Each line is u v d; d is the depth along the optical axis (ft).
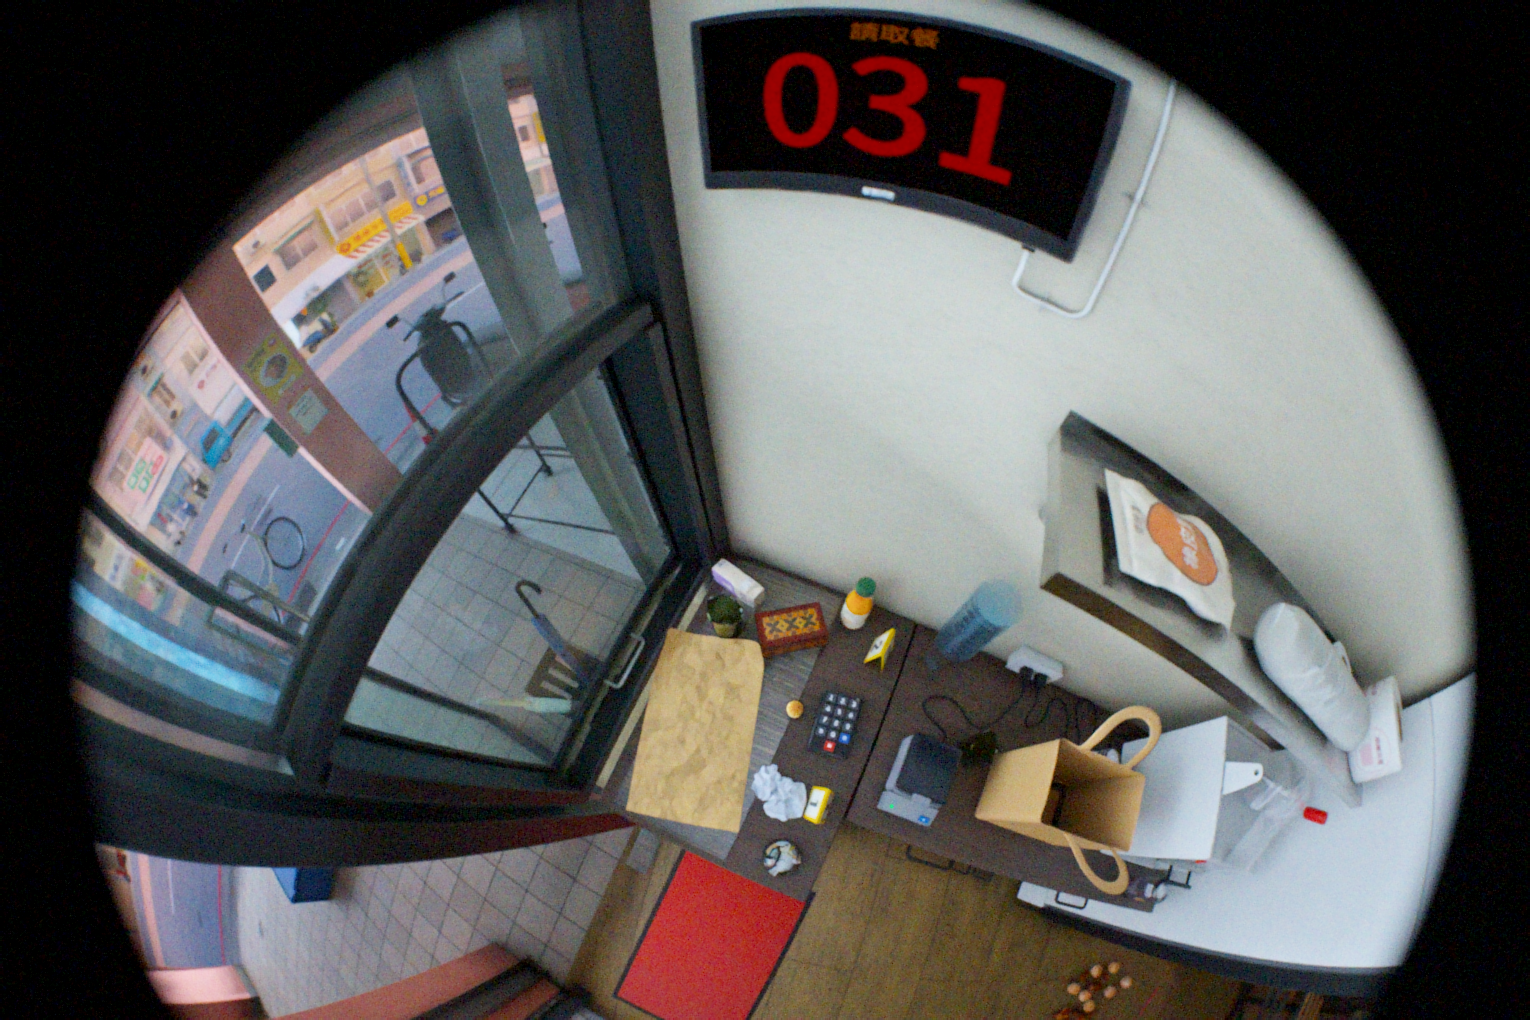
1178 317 0.577
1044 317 0.895
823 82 0.332
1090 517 1.084
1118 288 0.642
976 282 0.907
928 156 0.492
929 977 4.524
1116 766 1.960
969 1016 4.225
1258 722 0.912
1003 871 2.495
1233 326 0.442
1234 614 0.969
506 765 1.991
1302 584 0.871
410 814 1.126
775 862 2.439
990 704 2.927
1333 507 0.513
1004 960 4.521
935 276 0.954
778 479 2.361
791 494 2.443
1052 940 4.553
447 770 1.353
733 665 3.042
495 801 1.577
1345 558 0.565
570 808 2.573
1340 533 0.536
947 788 2.419
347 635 0.753
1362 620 0.592
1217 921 1.585
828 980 4.583
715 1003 4.447
